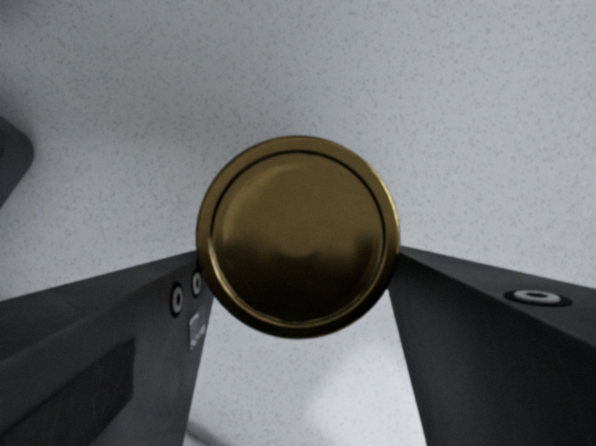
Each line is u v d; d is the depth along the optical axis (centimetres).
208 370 18.5
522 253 17.7
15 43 17.8
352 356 18.2
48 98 17.9
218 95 17.7
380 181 9.3
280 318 9.7
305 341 18.2
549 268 17.7
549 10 17.0
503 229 17.6
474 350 5.8
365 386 18.3
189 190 18.0
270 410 18.5
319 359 18.3
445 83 17.3
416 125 17.5
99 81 17.8
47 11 17.7
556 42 17.1
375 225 9.5
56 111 18.0
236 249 9.6
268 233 9.5
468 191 17.6
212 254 9.6
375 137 17.6
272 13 17.4
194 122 17.8
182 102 17.7
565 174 17.4
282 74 17.5
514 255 17.7
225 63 17.6
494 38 17.1
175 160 17.9
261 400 18.5
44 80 17.9
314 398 18.4
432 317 7.7
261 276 9.6
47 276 18.4
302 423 18.5
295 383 18.4
